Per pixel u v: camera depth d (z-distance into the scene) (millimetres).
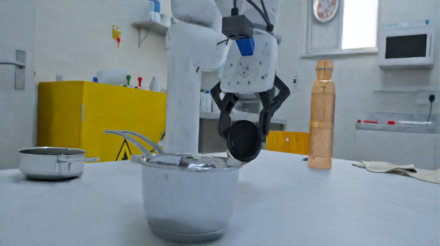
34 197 461
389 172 977
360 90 2848
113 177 646
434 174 897
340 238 375
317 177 816
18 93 1474
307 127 3130
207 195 322
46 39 1735
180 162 428
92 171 694
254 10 599
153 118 1837
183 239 329
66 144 1541
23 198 452
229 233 370
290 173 855
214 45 884
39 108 1698
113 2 2082
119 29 2126
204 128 2987
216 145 3166
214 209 328
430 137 2110
